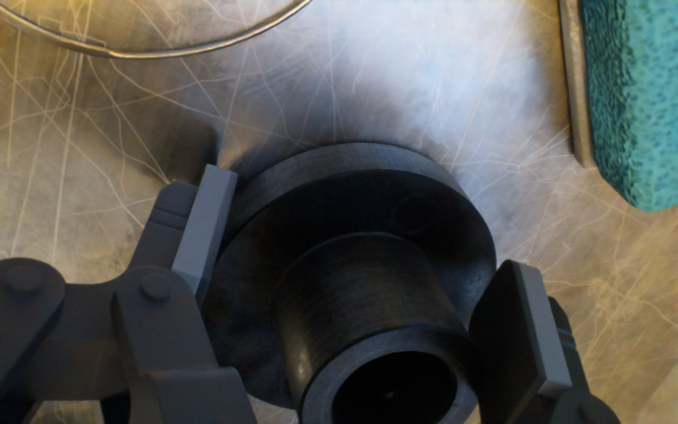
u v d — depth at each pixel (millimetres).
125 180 168
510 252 205
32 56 149
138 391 108
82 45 149
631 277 221
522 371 147
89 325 119
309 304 162
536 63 176
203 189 150
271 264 172
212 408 102
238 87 163
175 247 140
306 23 159
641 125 155
